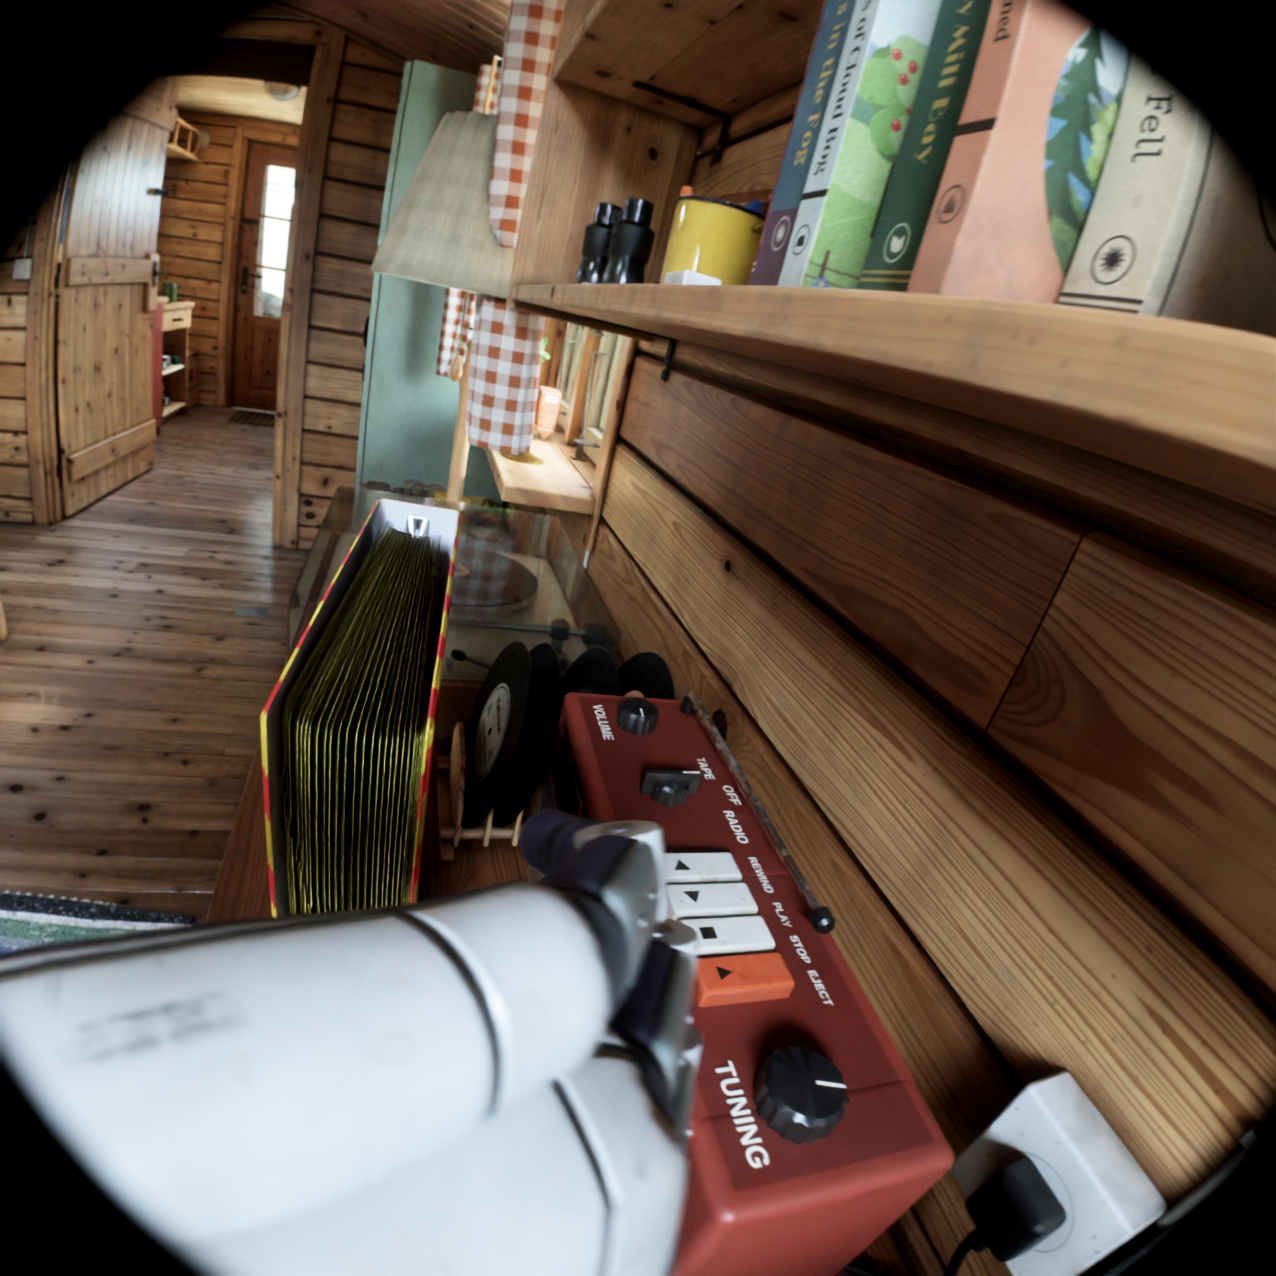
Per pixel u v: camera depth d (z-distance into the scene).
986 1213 0.273
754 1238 0.221
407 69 1.543
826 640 0.529
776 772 0.585
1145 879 0.299
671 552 0.844
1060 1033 0.313
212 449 3.933
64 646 1.845
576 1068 0.061
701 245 0.454
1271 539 0.244
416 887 0.255
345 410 2.694
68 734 1.540
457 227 0.895
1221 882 0.252
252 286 4.689
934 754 0.415
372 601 0.311
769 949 0.312
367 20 1.866
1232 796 0.252
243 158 4.219
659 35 0.578
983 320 0.132
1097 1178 0.251
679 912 0.317
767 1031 0.279
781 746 0.578
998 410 0.206
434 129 1.633
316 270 2.413
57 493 2.507
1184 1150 0.241
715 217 0.444
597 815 0.384
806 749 0.543
